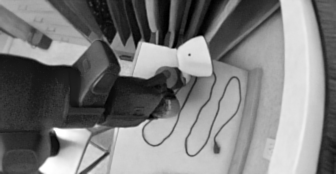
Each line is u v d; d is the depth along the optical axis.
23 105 0.106
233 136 0.578
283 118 0.068
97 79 0.152
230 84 0.605
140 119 0.282
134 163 0.559
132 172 0.554
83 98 0.152
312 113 0.053
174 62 0.612
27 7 0.721
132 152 0.565
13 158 0.113
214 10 0.524
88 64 0.161
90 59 0.165
